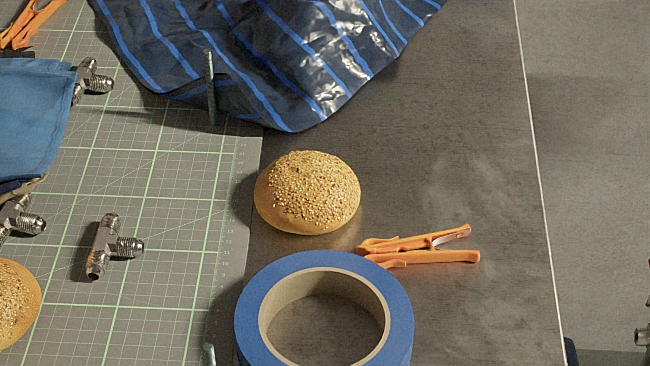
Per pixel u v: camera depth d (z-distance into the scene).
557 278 1.380
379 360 0.554
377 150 0.721
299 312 0.610
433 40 0.822
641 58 1.088
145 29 0.815
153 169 0.699
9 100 0.728
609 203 1.262
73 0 0.855
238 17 0.823
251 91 0.753
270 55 0.765
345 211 0.649
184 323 0.599
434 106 0.758
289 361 0.553
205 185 0.688
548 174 1.231
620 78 1.111
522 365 0.583
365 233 0.660
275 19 0.770
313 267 0.605
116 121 0.737
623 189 1.241
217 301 0.612
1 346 0.571
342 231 0.661
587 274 1.370
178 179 0.692
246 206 0.673
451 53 0.809
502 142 0.728
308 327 0.602
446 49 0.813
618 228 1.295
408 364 0.580
